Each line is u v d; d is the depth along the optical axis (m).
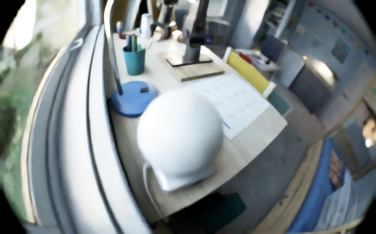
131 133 0.271
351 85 0.979
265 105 0.438
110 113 0.290
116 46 0.534
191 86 0.412
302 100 2.111
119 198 0.130
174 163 0.126
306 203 0.494
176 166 0.128
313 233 0.180
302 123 1.676
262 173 1.020
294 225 0.396
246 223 0.709
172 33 0.712
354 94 0.948
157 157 0.128
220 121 0.145
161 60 0.482
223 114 0.361
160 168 0.137
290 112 1.767
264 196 0.873
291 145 1.309
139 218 0.121
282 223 0.486
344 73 1.130
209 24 2.436
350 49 0.733
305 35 1.677
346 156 0.694
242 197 0.858
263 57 1.644
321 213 0.345
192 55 0.451
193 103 0.135
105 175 0.144
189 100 0.137
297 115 1.779
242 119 0.365
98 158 0.156
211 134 0.128
